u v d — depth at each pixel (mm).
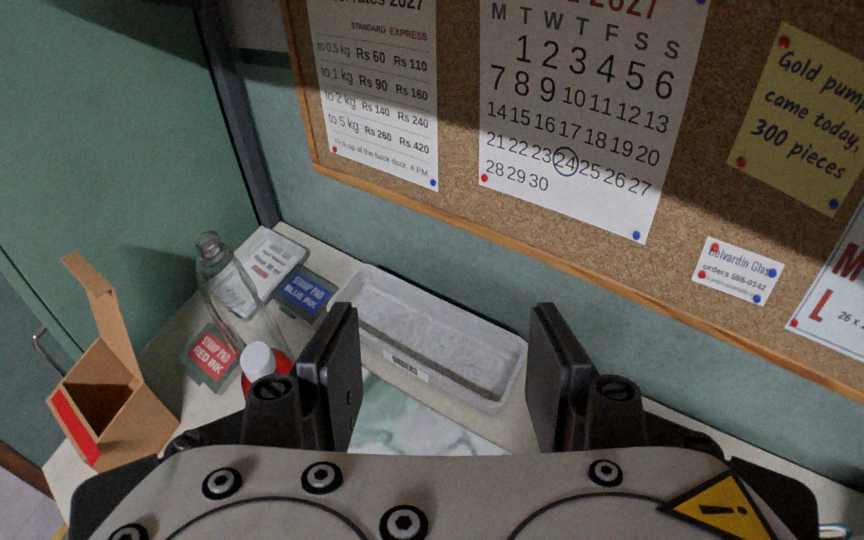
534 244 496
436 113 459
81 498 55
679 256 391
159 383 561
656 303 435
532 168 434
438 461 55
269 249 745
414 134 496
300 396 90
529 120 402
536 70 366
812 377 356
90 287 376
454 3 368
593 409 76
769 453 451
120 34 468
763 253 332
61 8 377
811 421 400
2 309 795
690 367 475
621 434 69
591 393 82
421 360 586
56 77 402
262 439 67
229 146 732
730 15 246
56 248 467
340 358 104
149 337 669
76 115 446
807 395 386
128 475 63
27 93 372
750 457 452
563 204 438
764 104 264
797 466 430
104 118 488
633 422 71
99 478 60
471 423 525
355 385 121
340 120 550
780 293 340
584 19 314
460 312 594
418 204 559
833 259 287
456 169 494
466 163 480
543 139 406
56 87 407
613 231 421
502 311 618
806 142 257
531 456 56
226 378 553
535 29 343
